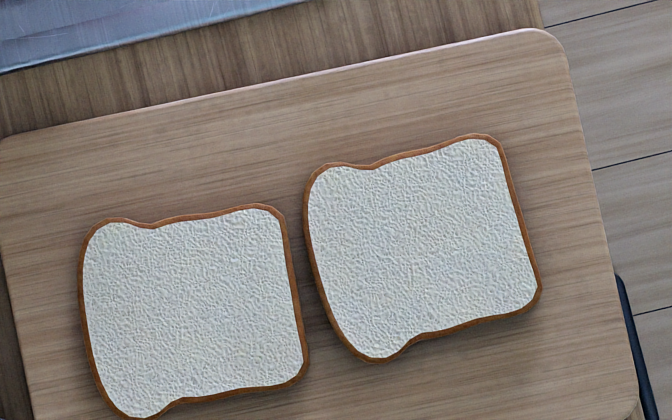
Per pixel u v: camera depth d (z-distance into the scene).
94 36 0.768
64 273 0.752
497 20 0.770
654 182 1.664
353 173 0.739
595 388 0.746
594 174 1.665
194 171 0.753
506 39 0.753
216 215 0.739
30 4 0.771
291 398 0.748
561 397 0.746
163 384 0.736
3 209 0.753
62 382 0.750
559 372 0.747
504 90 0.752
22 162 0.754
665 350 1.657
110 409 0.749
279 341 0.736
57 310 0.751
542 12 1.672
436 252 0.737
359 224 0.738
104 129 0.754
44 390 0.750
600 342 0.747
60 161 0.754
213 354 0.736
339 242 0.738
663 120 1.666
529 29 0.754
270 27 0.771
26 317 0.751
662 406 1.655
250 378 0.736
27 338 0.751
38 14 0.770
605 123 1.667
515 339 0.748
